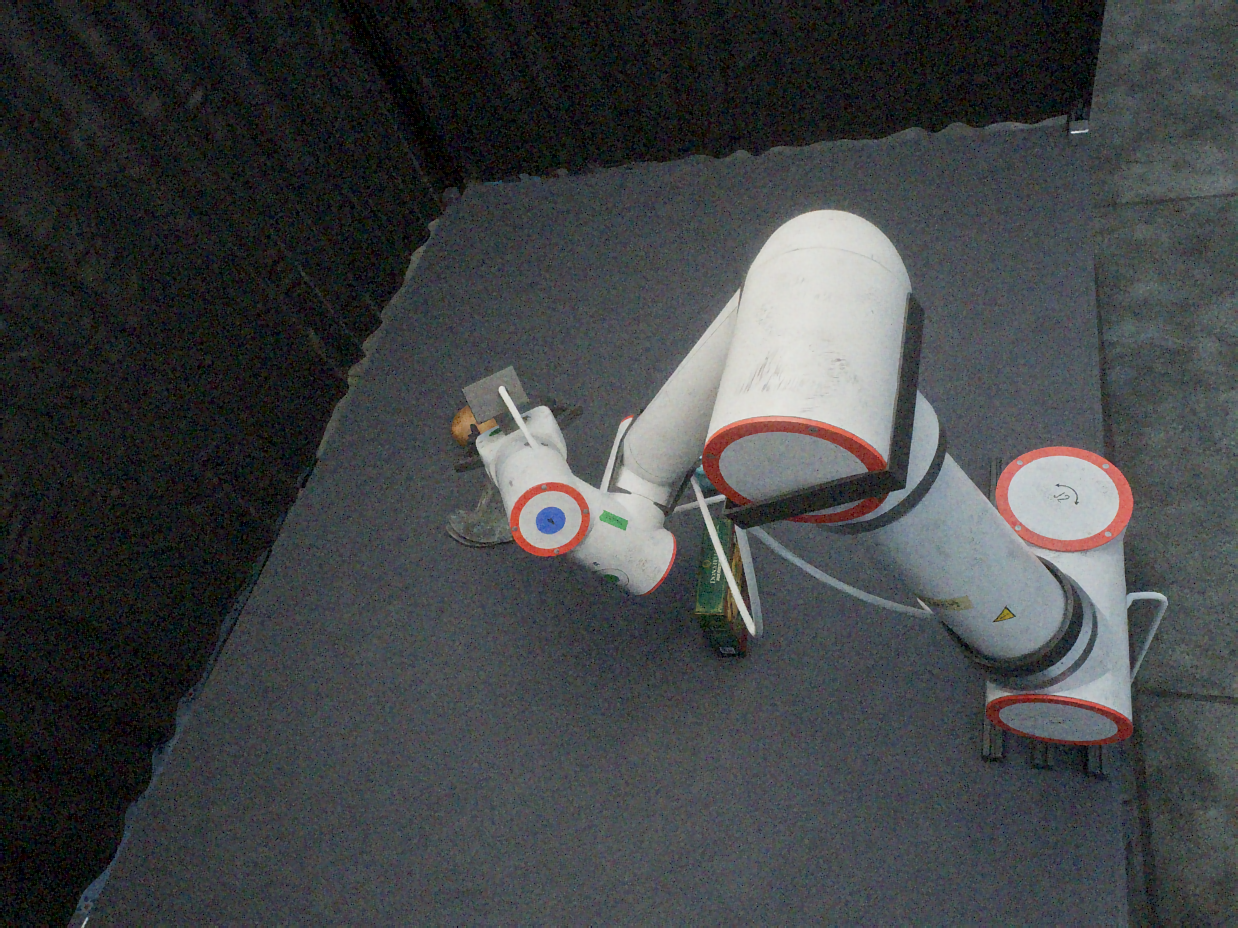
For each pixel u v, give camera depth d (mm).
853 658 1028
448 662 1201
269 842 1130
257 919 1075
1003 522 646
